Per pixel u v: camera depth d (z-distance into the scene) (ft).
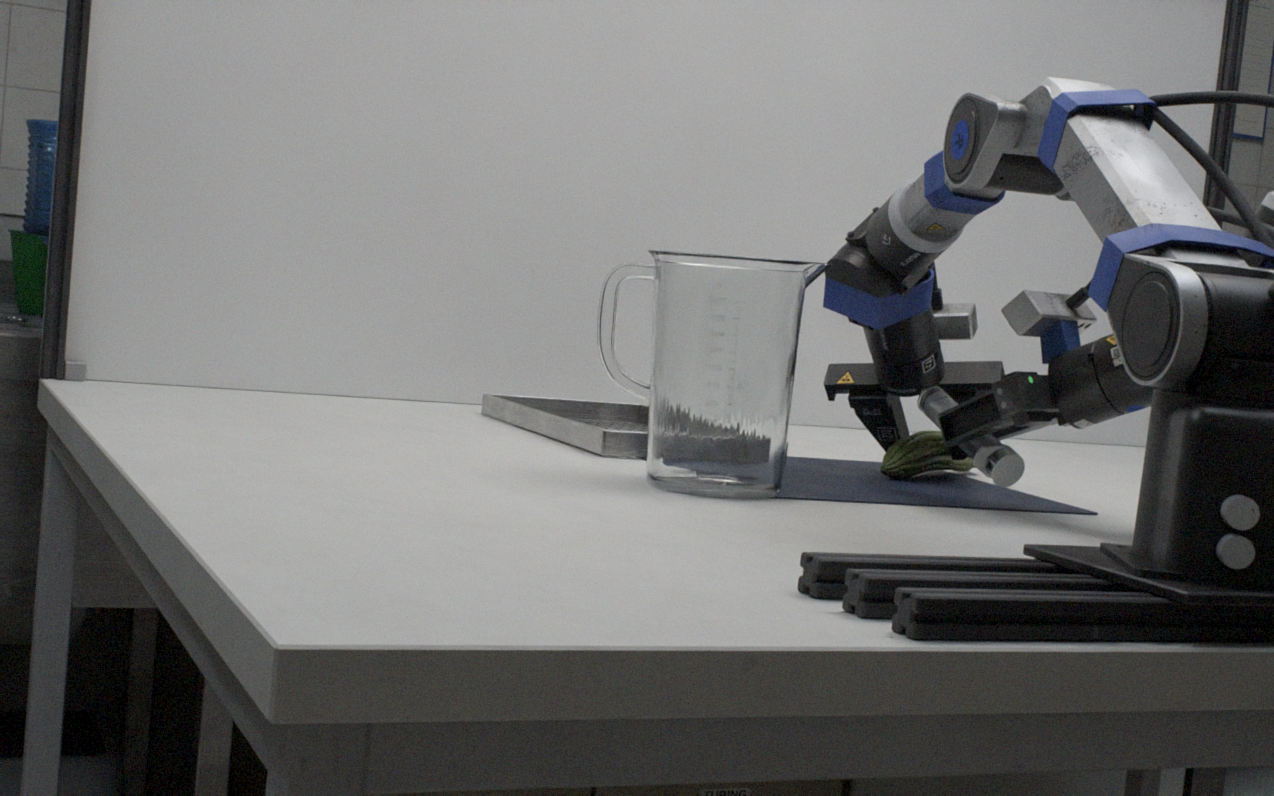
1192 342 2.783
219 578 2.469
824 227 6.418
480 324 5.923
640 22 6.044
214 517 3.001
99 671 7.966
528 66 5.897
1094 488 5.114
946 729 2.535
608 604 2.558
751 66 6.231
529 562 2.857
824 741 2.453
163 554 2.917
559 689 2.245
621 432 4.632
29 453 5.818
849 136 6.421
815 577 2.780
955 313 4.804
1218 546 2.750
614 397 6.150
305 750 2.152
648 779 2.347
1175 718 2.707
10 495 5.807
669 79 6.109
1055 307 4.115
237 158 5.541
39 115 7.600
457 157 5.830
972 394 4.700
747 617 2.563
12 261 7.583
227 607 2.378
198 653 2.743
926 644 2.491
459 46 5.794
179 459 3.730
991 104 3.554
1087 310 4.248
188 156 5.479
